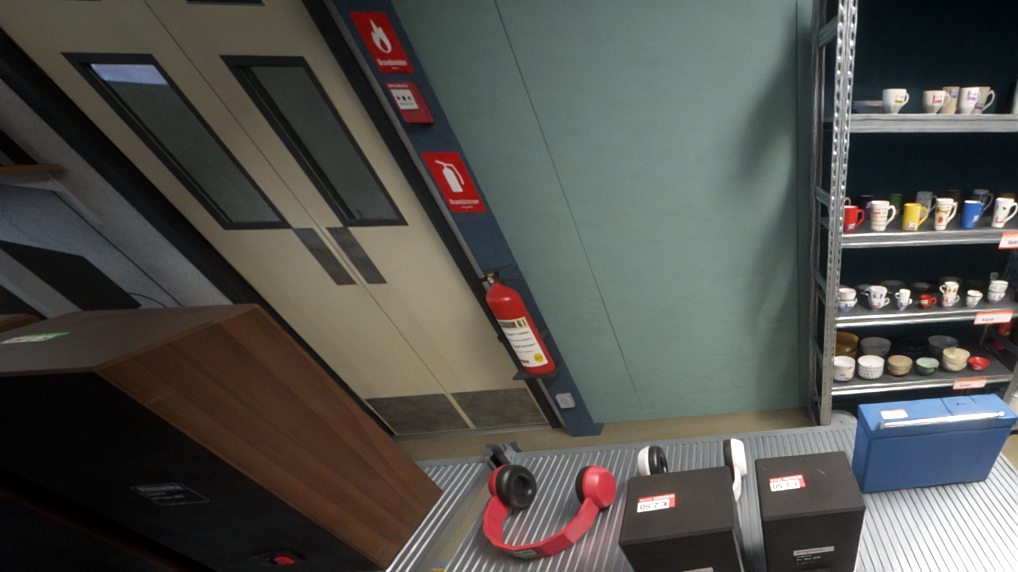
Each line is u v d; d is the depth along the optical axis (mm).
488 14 1471
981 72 1663
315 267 1971
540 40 1533
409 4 1429
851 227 1662
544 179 1827
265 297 2028
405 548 586
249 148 1652
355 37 1376
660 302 2291
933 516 631
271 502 446
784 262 2237
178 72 1487
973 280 2254
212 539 471
